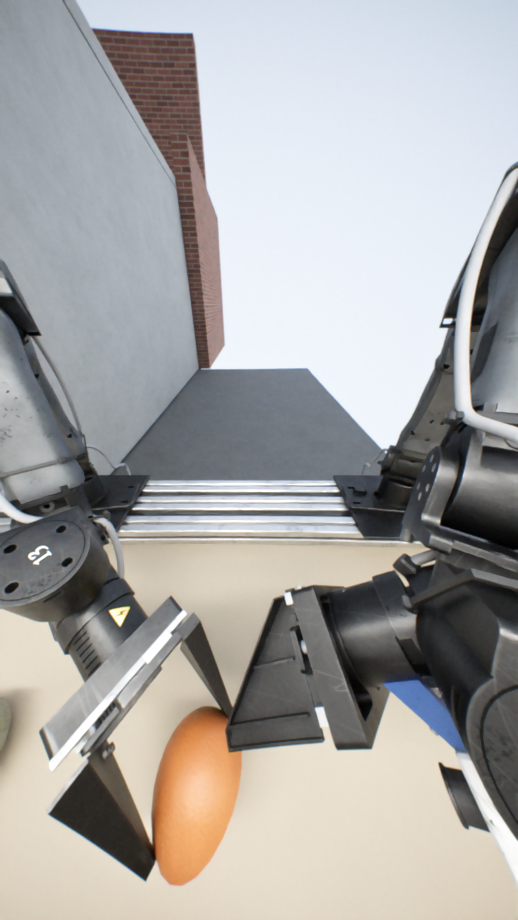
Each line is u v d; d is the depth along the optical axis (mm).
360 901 218
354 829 238
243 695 188
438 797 252
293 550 465
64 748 168
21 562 173
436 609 128
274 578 418
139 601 391
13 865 234
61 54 1753
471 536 166
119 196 2299
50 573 171
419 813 246
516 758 85
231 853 229
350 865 227
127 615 221
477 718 88
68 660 334
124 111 2495
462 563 135
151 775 259
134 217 2563
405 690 156
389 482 470
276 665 183
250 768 260
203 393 3948
